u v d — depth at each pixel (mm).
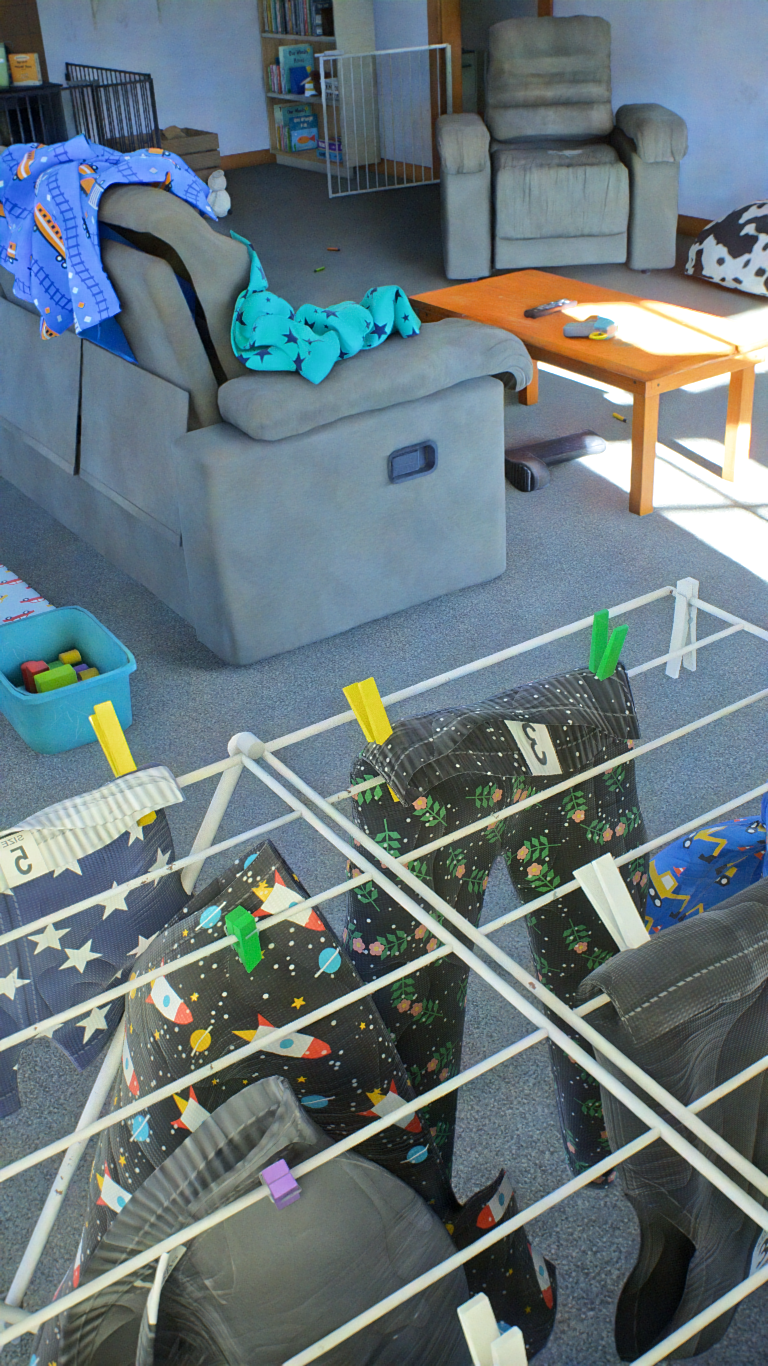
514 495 3783
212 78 8477
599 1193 1749
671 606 3153
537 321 3801
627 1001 600
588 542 3485
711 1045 669
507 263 5783
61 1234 1739
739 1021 670
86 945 783
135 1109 573
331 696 2880
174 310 2754
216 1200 538
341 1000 621
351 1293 562
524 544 3496
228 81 8542
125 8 8020
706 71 6044
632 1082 644
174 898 819
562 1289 1632
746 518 3562
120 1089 714
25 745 2776
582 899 905
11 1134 1887
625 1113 653
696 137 6210
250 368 2915
